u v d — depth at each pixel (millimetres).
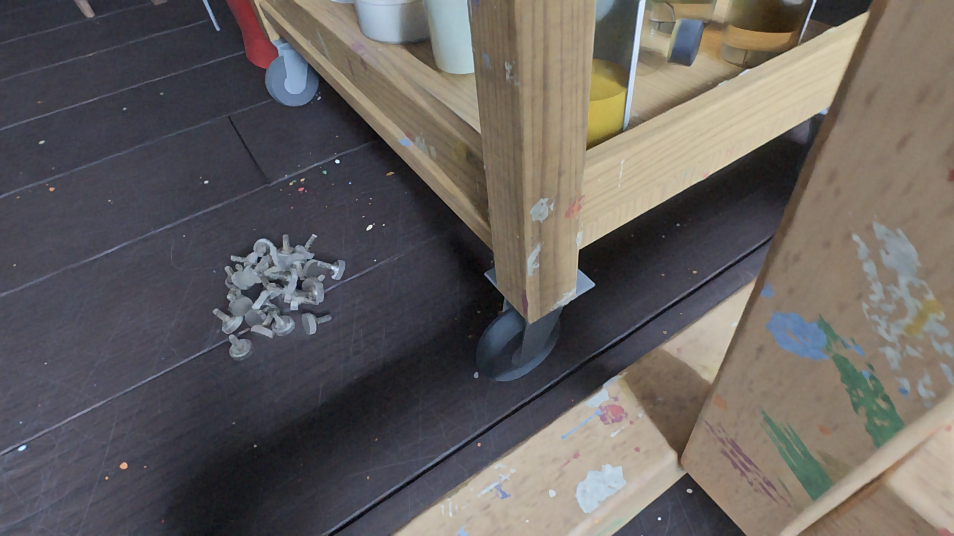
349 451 390
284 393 429
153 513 370
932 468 125
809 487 146
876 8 73
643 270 489
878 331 100
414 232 553
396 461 381
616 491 208
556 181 259
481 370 391
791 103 381
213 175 658
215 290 518
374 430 400
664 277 481
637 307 460
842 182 91
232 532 356
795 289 113
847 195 91
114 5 1147
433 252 529
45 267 563
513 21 193
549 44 204
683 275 481
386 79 387
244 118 751
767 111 368
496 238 311
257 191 626
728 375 152
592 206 313
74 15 1123
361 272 519
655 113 403
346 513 359
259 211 599
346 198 603
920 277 87
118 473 393
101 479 390
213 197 625
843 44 372
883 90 77
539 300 320
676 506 344
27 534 367
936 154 76
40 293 535
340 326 472
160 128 751
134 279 538
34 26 1095
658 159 324
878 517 134
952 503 120
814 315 112
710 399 169
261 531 355
